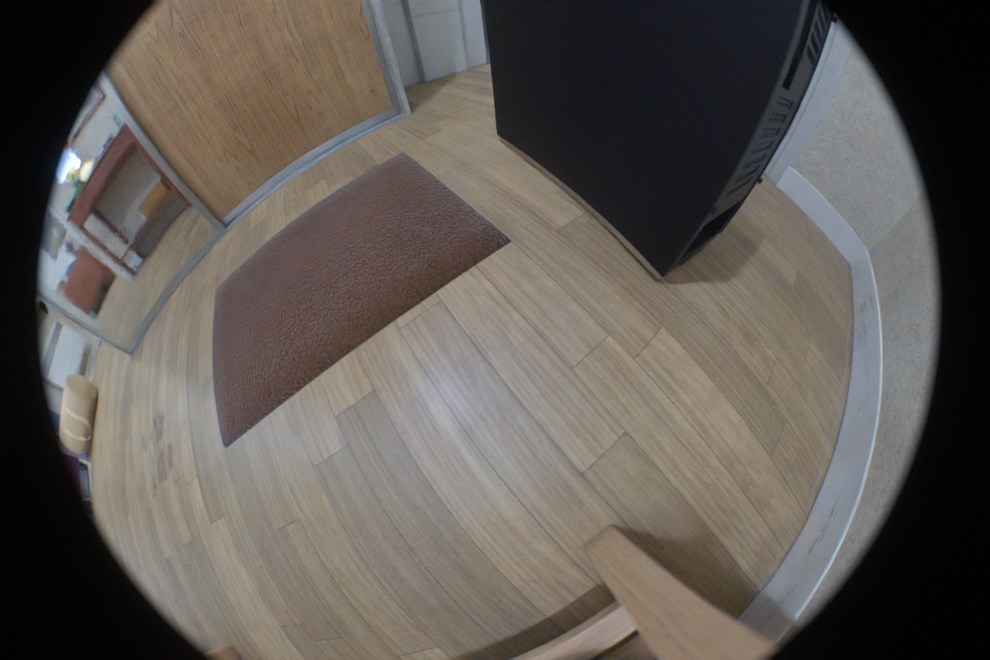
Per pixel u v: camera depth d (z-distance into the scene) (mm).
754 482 173
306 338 328
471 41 924
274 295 378
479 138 563
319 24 341
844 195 228
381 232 412
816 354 222
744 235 358
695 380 257
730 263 331
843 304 242
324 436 269
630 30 140
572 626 133
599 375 279
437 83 924
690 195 208
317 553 188
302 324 341
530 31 242
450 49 879
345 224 439
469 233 387
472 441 259
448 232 393
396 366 309
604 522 199
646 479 214
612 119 244
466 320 330
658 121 192
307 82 461
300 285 380
